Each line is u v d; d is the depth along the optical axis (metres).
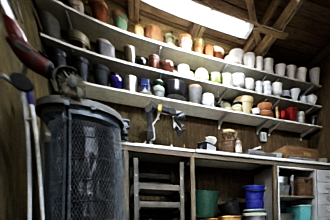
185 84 2.981
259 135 3.690
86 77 2.595
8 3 1.934
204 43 3.414
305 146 4.008
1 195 1.325
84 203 1.690
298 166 3.209
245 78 3.529
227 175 3.465
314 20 3.317
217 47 3.232
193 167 2.673
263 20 3.162
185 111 3.159
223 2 3.004
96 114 1.713
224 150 3.248
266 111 3.388
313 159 3.404
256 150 3.160
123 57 3.016
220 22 2.738
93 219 1.712
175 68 3.250
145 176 2.895
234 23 2.774
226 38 3.449
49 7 2.604
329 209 3.379
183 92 2.967
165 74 2.915
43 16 2.497
